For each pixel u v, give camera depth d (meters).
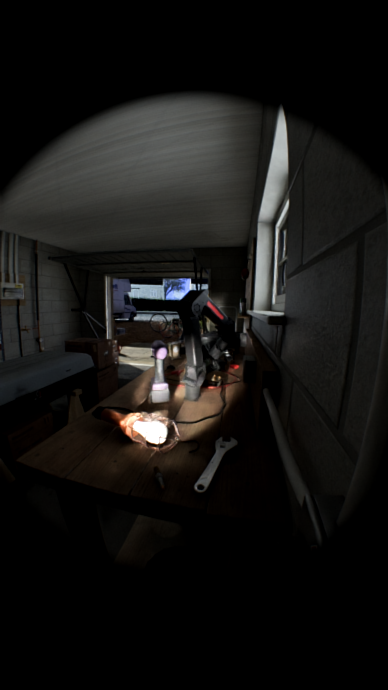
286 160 0.876
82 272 4.604
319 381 0.305
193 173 1.706
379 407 0.135
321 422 0.284
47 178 1.634
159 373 0.815
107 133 1.188
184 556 0.726
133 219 2.729
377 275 0.173
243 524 0.352
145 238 3.554
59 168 1.515
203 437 0.605
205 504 0.381
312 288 0.355
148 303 25.718
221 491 0.414
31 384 1.481
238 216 2.584
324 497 0.193
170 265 3.529
